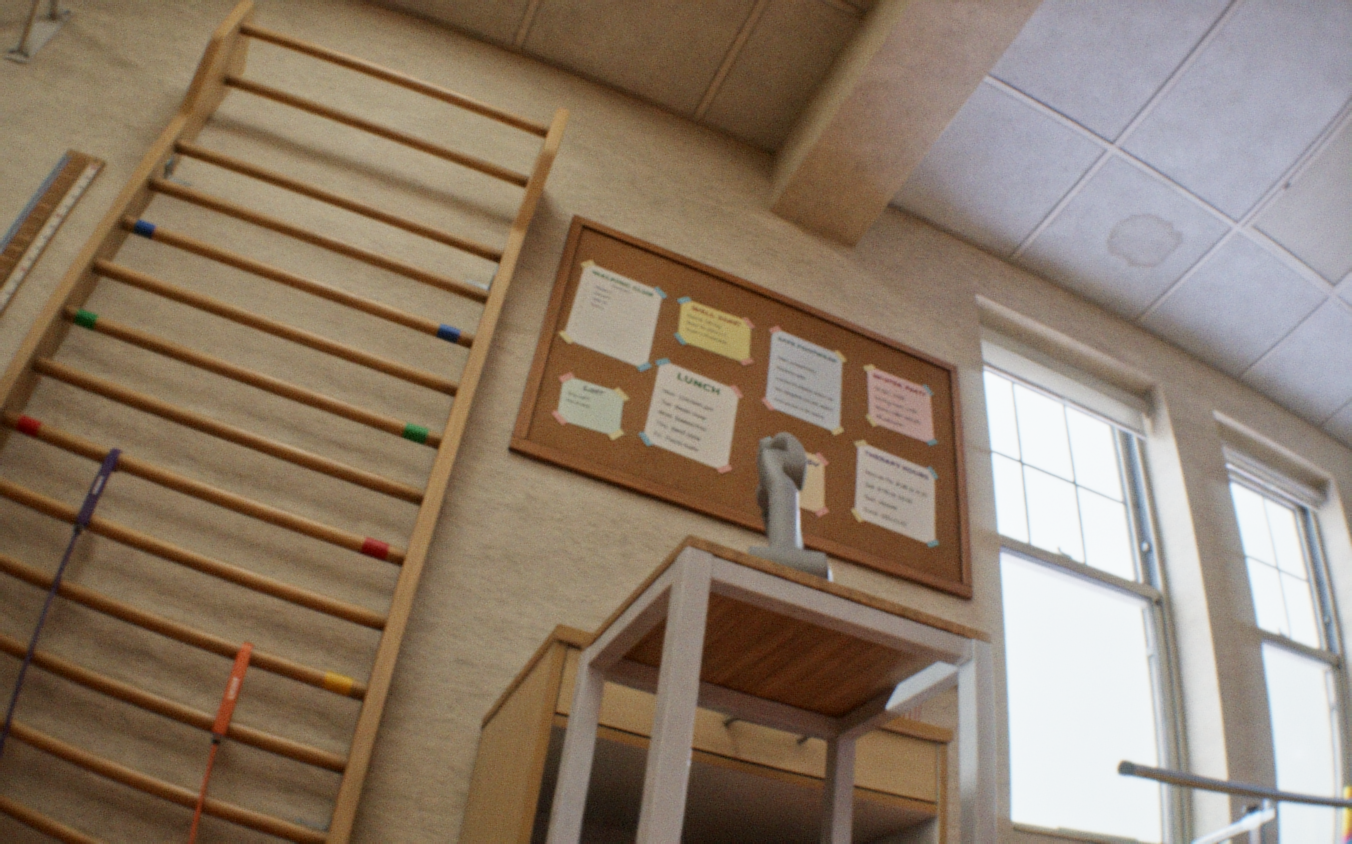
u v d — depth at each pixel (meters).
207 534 1.865
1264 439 3.639
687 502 2.330
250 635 1.795
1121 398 3.445
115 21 2.497
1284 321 3.459
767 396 2.623
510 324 2.442
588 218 2.751
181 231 2.214
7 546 1.673
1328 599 3.535
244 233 2.282
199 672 1.717
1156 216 3.200
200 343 2.081
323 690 1.796
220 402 2.027
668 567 1.157
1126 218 3.232
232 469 1.959
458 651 1.944
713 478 2.409
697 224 2.912
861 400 2.755
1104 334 3.487
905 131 2.775
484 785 1.654
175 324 2.080
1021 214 3.299
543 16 2.935
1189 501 3.161
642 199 2.881
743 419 2.548
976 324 3.185
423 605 1.968
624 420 2.401
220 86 2.378
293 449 1.922
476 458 2.201
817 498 2.499
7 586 1.634
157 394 1.976
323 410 2.017
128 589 1.740
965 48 2.530
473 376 2.147
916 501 2.627
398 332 2.302
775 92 3.062
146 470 1.774
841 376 2.777
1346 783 3.017
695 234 2.884
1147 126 2.925
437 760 1.809
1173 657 2.945
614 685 1.497
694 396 2.526
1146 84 2.805
